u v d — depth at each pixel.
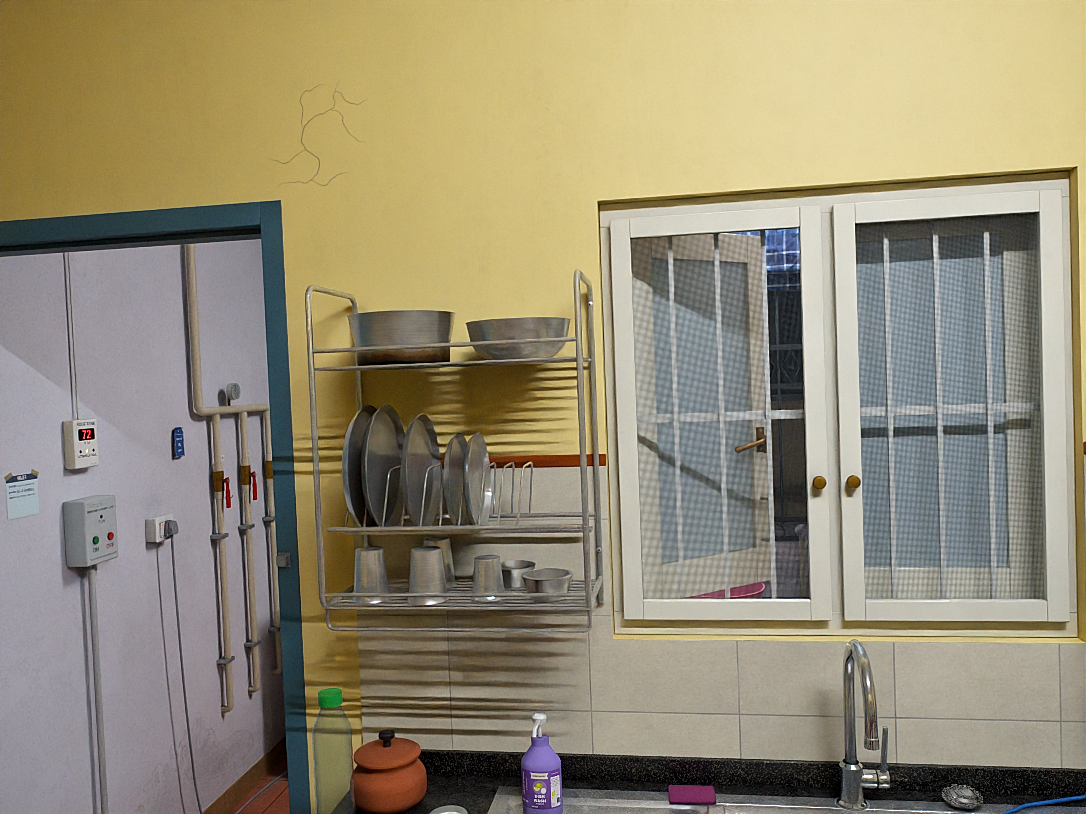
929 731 1.691
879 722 1.705
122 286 2.941
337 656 1.885
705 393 1.997
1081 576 1.656
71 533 2.616
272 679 3.911
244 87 1.867
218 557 3.491
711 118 1.716
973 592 1.693
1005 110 1.632
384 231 1.831
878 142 1.669
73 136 1.935
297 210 1.859
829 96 1.680
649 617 1.783
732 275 2.037
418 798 1.686
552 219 1.774
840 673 1.713
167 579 3.141
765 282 1.732
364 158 1.831
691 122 1.723
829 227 1.718
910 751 1.698
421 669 1.849
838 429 1.720
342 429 1.863
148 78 1.901
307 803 1.907
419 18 1.801
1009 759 1.670
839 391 1.706
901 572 1.799
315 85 1.842
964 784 1.673
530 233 1.782
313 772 1.904
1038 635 1.687
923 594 1.794
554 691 1.806
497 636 1.820
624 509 1.782
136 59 1.904
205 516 3.406
